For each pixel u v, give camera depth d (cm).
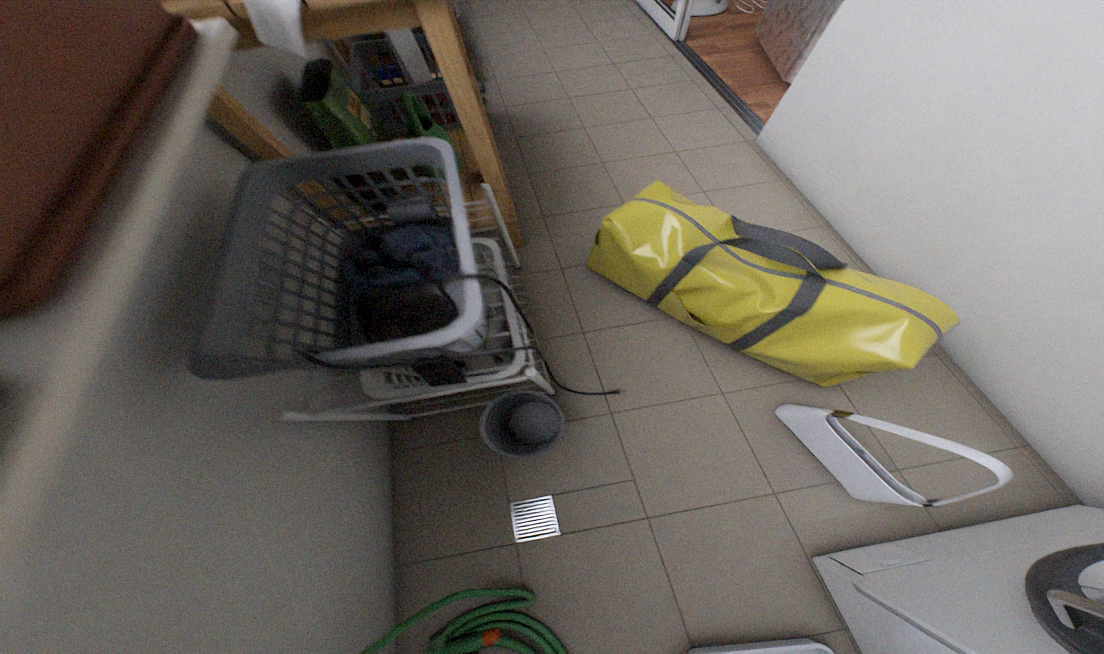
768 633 68.2
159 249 47.4
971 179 78.7
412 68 122.8
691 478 82.1
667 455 84.8
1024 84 66.9
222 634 41.6
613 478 82.9
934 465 81.1
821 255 68.1
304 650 50.9
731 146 140.2
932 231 89.2
